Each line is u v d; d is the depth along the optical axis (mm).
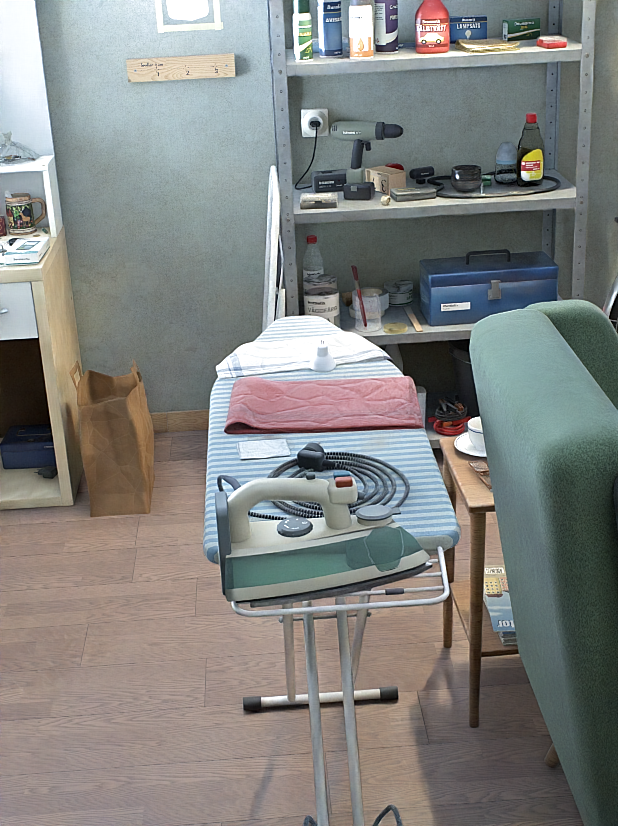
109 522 3671
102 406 3590
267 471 1903
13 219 3822
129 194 3953
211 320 4132
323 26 3503
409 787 2527
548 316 2165
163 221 3993
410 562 1610
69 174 3917
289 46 3804
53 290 3667
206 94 3846
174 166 3927
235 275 4077
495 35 3827
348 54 3587
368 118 3903
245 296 4107
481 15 3706
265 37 3790
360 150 3661
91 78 3807
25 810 2517
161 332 4139
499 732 2678
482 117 3923
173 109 3858
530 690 2812
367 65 3438
